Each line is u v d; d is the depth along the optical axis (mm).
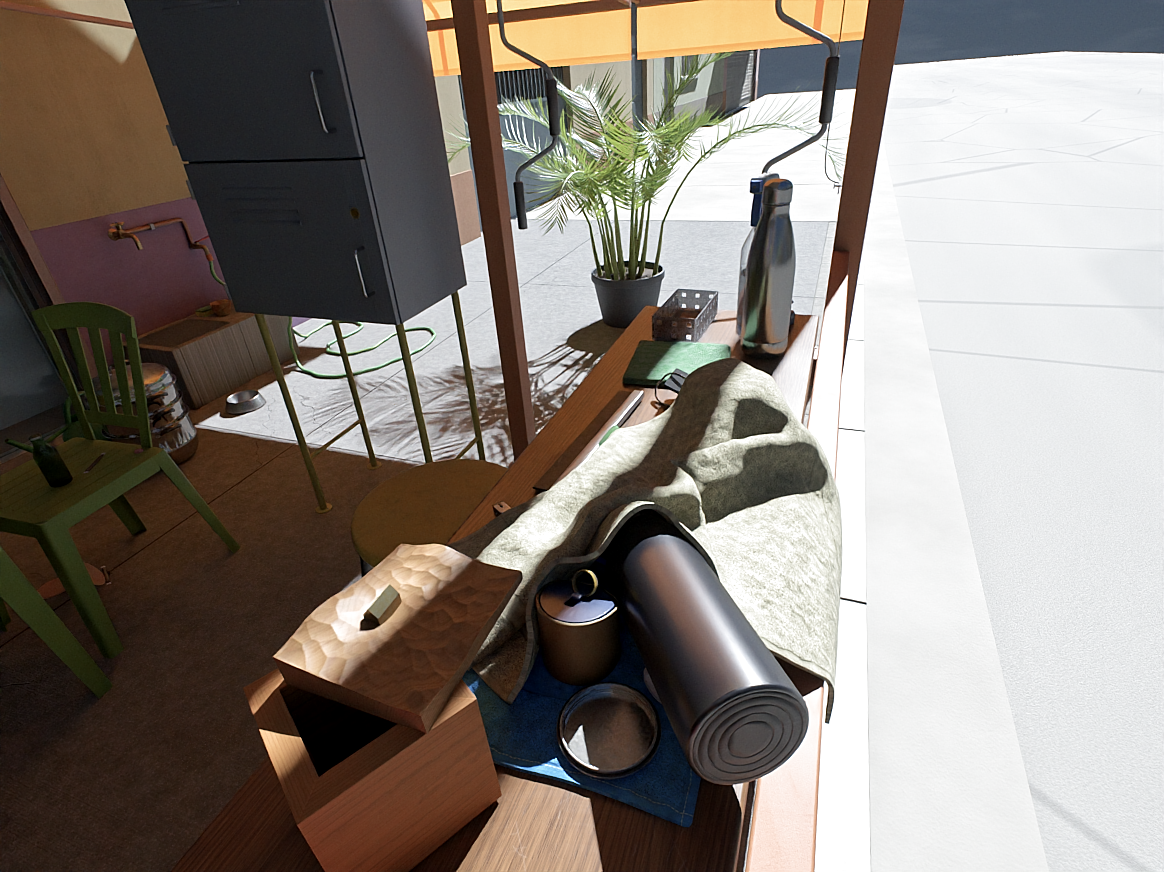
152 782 1452
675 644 387
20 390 3185
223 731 1554
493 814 396
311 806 307
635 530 492
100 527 2346
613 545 499
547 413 2886
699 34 2781
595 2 2850
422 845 369
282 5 1396
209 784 1437
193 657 1767
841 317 1186
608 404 850
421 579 417
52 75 2785
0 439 3040
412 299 1768
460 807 379
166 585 2038
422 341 3808
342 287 1727
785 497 650
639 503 509
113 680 1717
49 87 2780
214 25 1481
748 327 947
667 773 407
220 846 392
